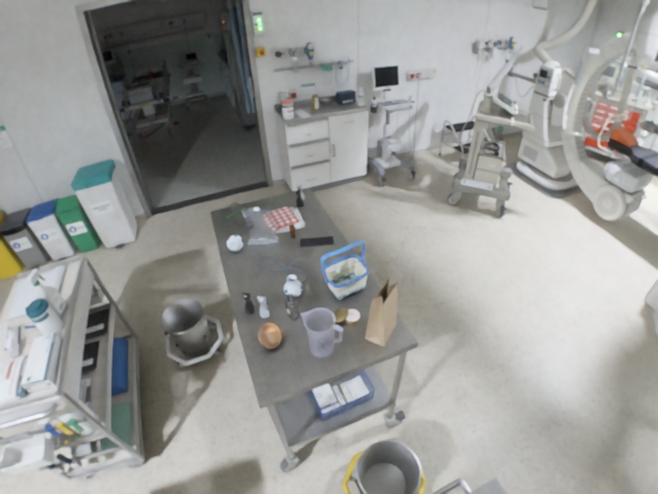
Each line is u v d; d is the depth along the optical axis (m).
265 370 1.264
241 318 1.454
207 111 6.344
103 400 1.537
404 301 2.669
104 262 3.085
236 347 2.376
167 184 4.191
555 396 1.997
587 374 2.090
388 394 1.788
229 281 1.624
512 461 1.722
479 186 3.400
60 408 1.176
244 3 2.775
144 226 3.514
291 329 1.408
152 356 2.308
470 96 4.380
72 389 1.239
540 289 2.709
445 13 3.535
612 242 3.140
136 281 2.885
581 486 1.560
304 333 1.392
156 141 5.330
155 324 2.527
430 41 3.690
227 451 1.825
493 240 3.205
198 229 3.442
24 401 1.080
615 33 4.169
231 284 1.608
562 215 3.504
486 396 2.043
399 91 3.948
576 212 3.546
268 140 3.698
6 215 2.906
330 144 3.581
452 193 3.628
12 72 2.276
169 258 3.111
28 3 2.063
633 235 3.220
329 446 1.854
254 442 1.870
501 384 2.098
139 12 5.482
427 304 2.639
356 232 3.340
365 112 3.510
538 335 2.367
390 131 3.895
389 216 3.530
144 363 2.261
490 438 1.838
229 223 1.980
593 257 2.981
